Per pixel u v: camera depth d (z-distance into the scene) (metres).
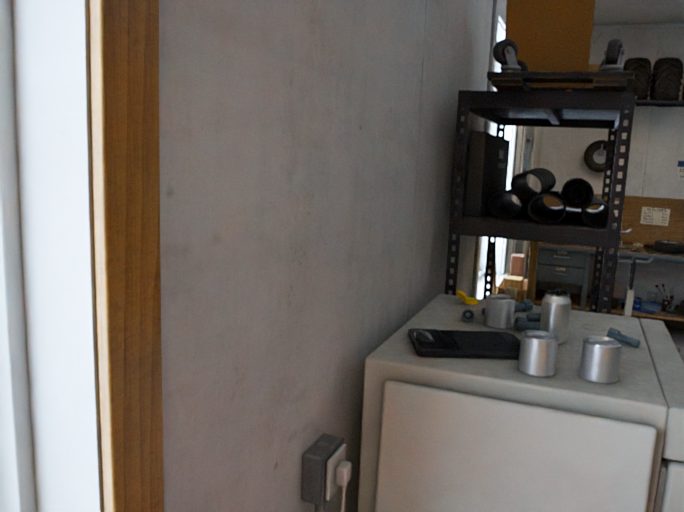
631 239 6.156
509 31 2.140
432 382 1.221
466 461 1.172
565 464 1.104
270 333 0.998
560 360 1.302
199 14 0.735
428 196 1.920
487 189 2.173
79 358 0.635
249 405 0.955
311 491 1.173
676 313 5.679
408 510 1.224
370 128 1.351
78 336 0.631
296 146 1.018
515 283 3.031
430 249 2.020
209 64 0.765
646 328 1.589
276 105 0.939
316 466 1.160
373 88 1.343
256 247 0.926
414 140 1.701
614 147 2.607
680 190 5.946
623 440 1.064
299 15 0.980
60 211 0.616
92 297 0.618
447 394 1.177
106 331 0.621
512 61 1.744
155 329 0.691
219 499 0.896
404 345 1.364
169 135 0.707
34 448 0.682
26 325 0.658
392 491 1.234
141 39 0.621
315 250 1.136
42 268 0.637
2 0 0.592
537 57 2.120
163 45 0.680
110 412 0.636
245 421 0.948
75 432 0.653
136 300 0.655
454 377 1.202
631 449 1.060
